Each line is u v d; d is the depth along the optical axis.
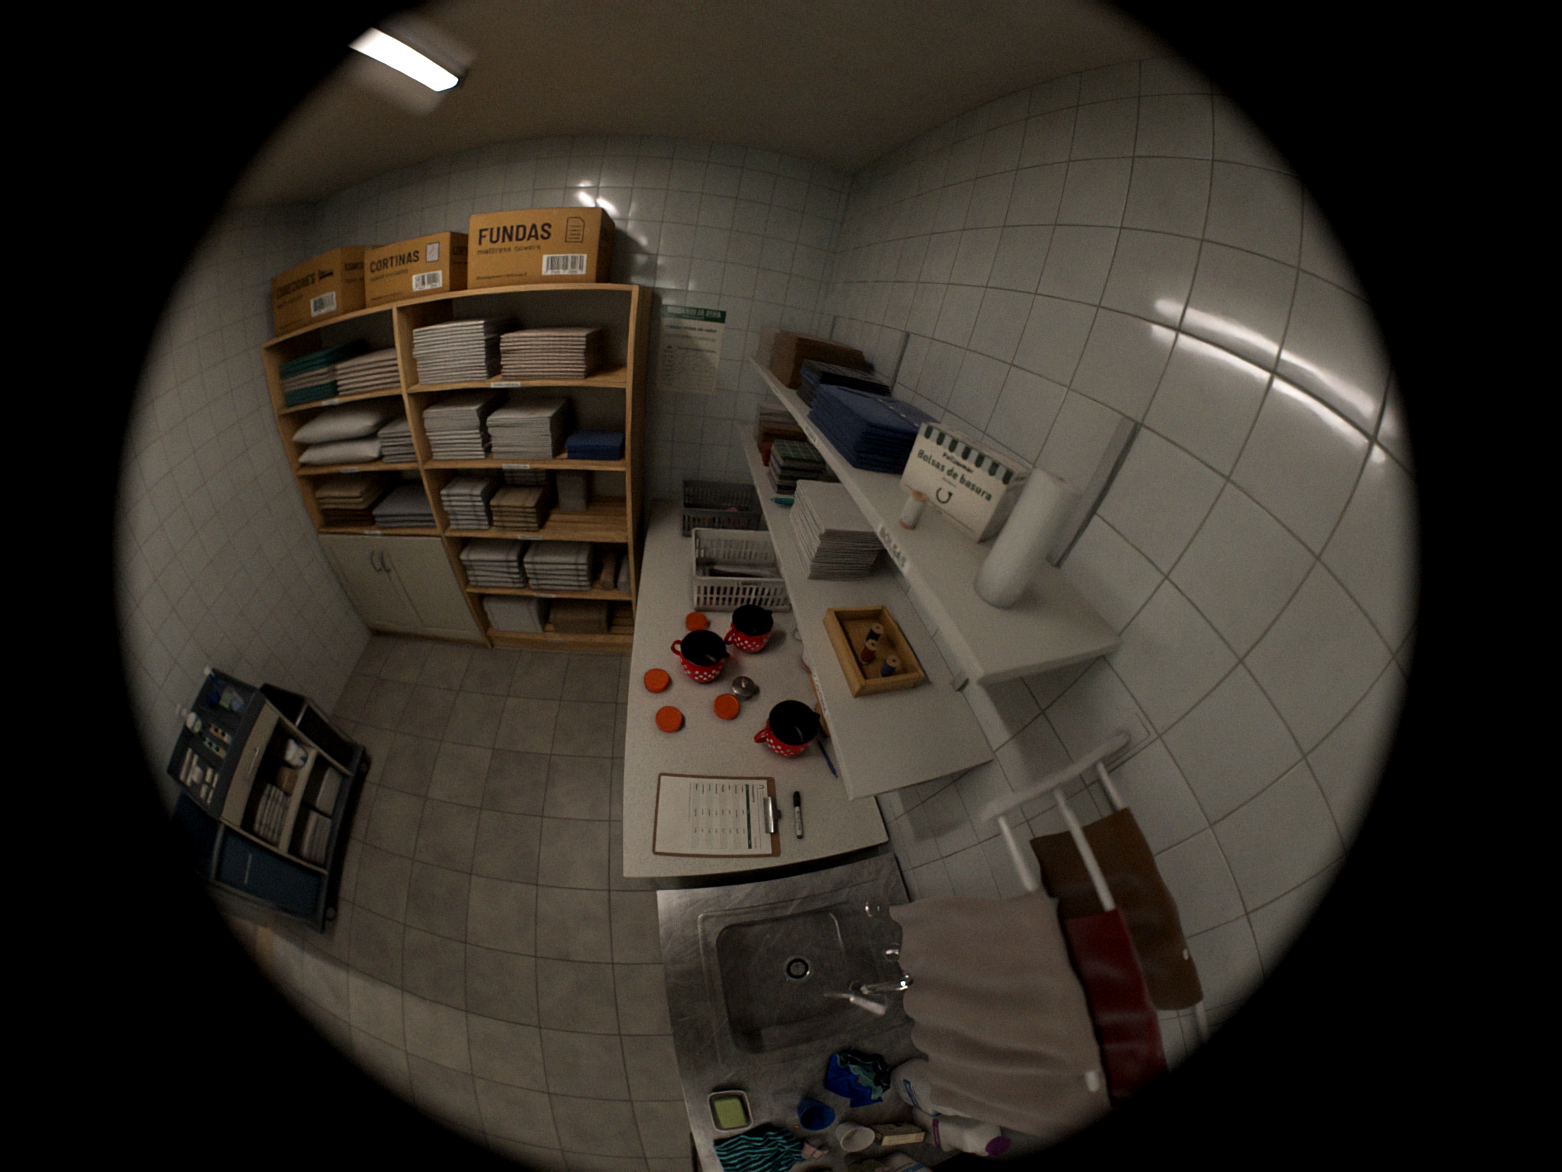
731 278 1.412
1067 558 0.490
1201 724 0.243
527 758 1.528
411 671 1.646
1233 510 0.229
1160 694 0.311
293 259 0.515
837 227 1.311
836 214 1.271
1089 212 0.326
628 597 1.890
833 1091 0.280
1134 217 0.254
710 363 1.646
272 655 0.819
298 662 1.005
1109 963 0.132
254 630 0.715
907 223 0.845
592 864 1.227
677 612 1.405
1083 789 0.394
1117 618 0.395
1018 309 0.541
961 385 0.730
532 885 1.064
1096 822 0.282
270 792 0.450
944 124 0.568
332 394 0.893
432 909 0.781
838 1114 0.221
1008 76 0.279
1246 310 0.152
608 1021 0.682
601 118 0.736
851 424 0.631
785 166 1.103
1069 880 0.280
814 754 1.043
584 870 1.195
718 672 1.166
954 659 0.745
